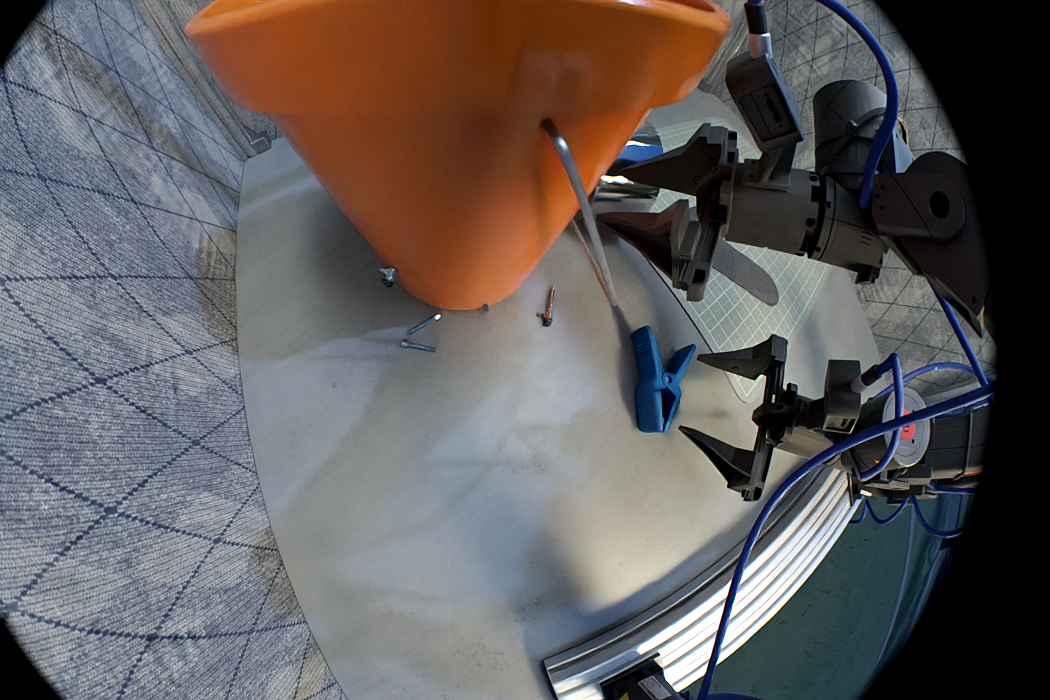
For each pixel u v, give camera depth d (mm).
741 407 273
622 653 172
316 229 342
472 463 265
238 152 371
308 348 297
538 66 50
